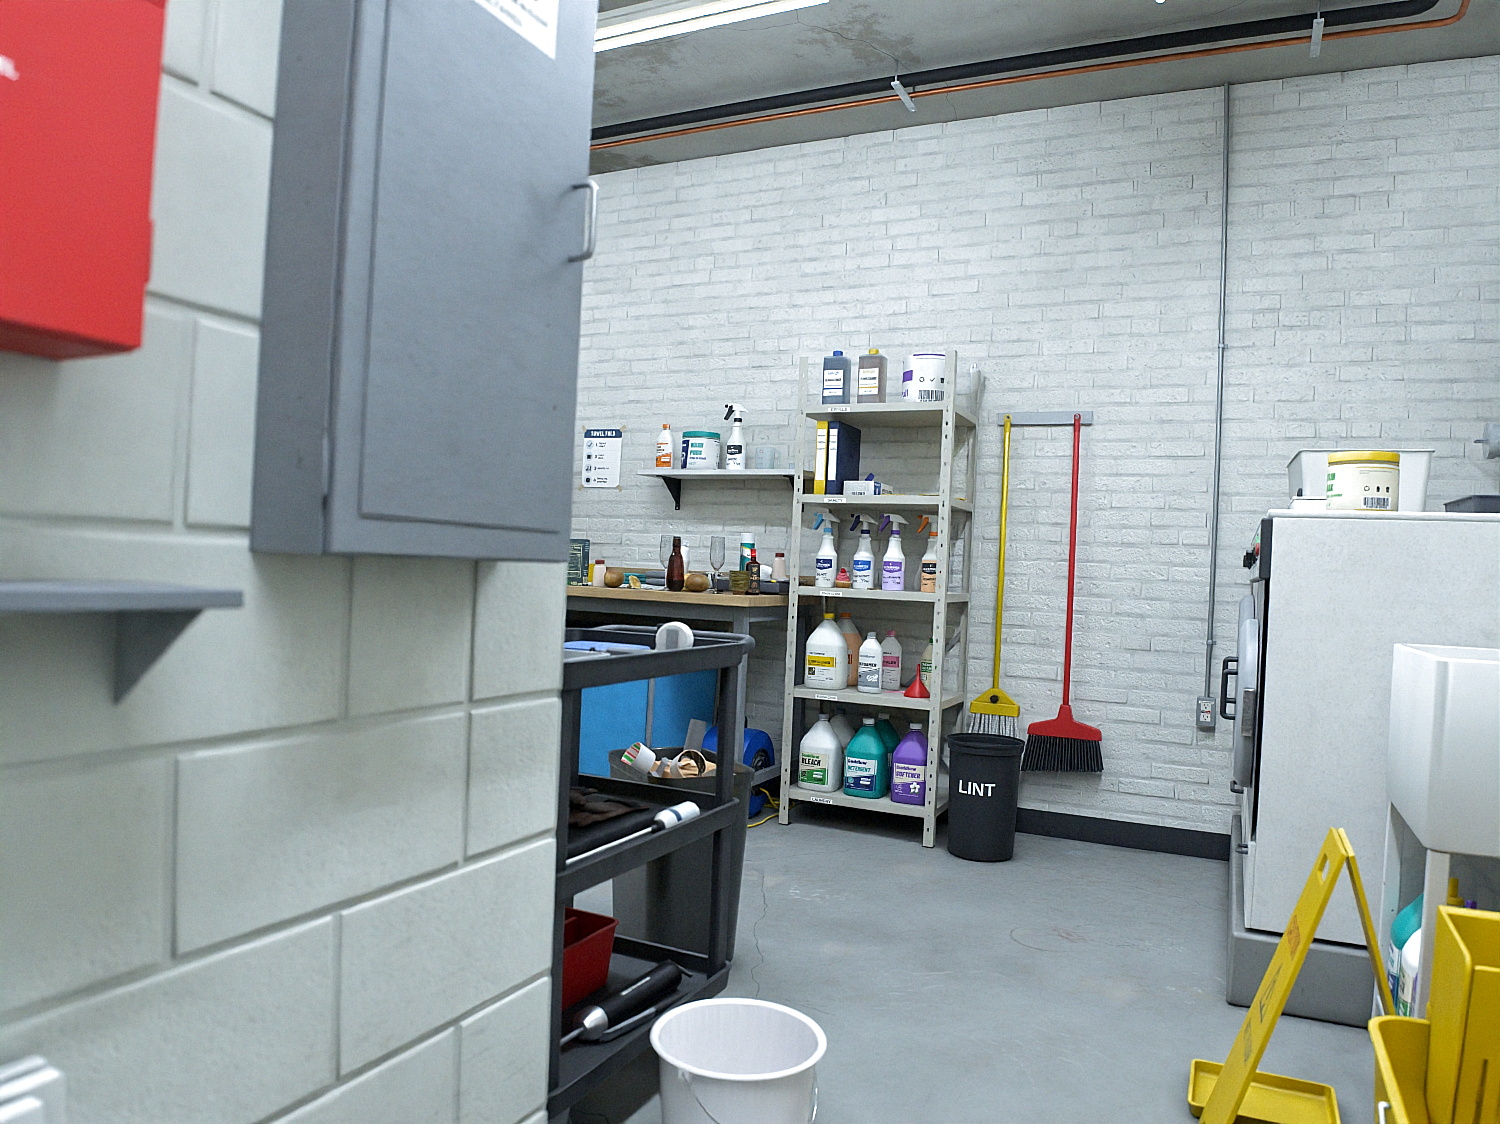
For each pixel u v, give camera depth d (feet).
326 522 3.075
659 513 15.620
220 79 3.034
